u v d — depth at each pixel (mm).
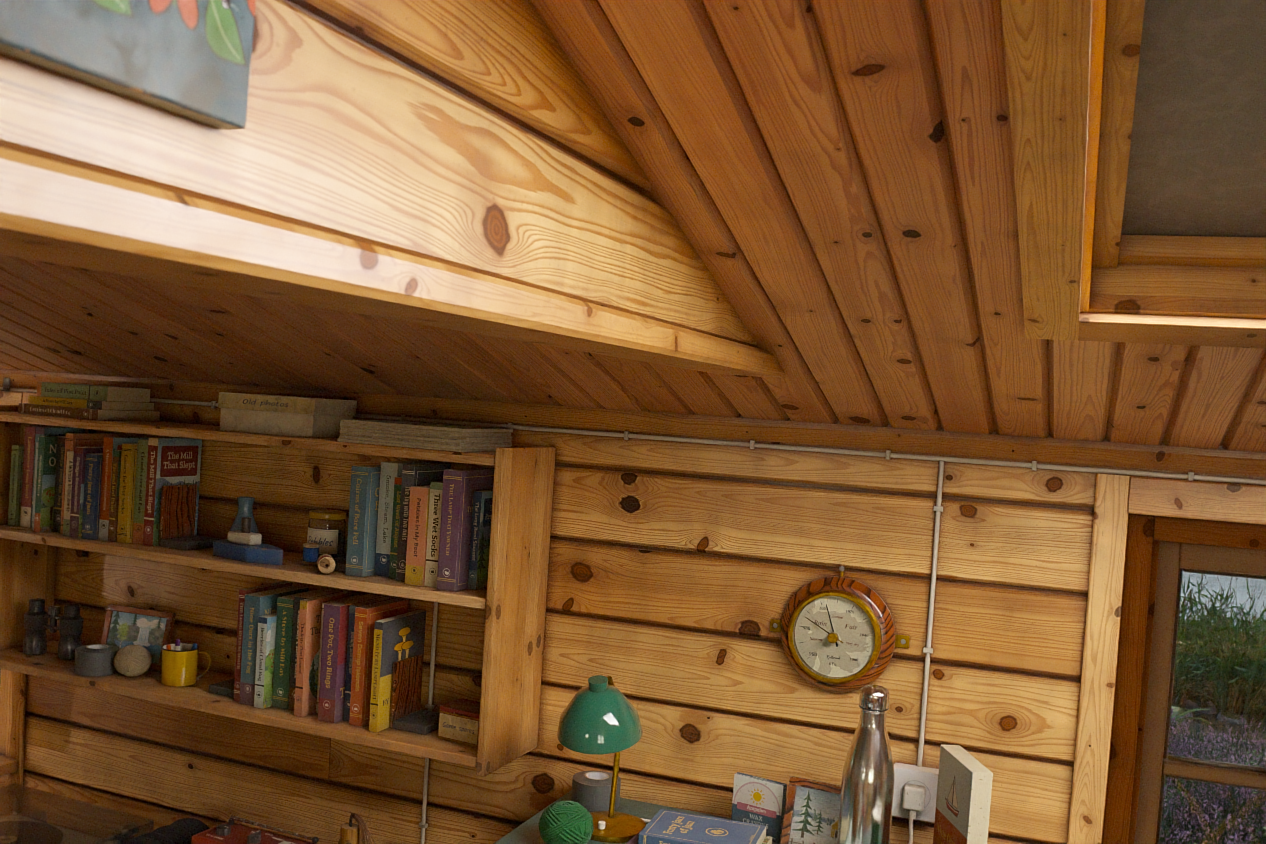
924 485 1974
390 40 782
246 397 2244
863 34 930
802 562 2052
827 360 1704
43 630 2521
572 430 2197
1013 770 1914
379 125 770
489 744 2030
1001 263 1293
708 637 2107
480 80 892
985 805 1733
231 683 2344
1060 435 1864
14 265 1906
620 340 1156
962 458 1945
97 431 2626
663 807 2098
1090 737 1860
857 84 1000
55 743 2662
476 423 2269
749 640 2085
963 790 1762
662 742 2133
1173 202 1239
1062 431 1842
